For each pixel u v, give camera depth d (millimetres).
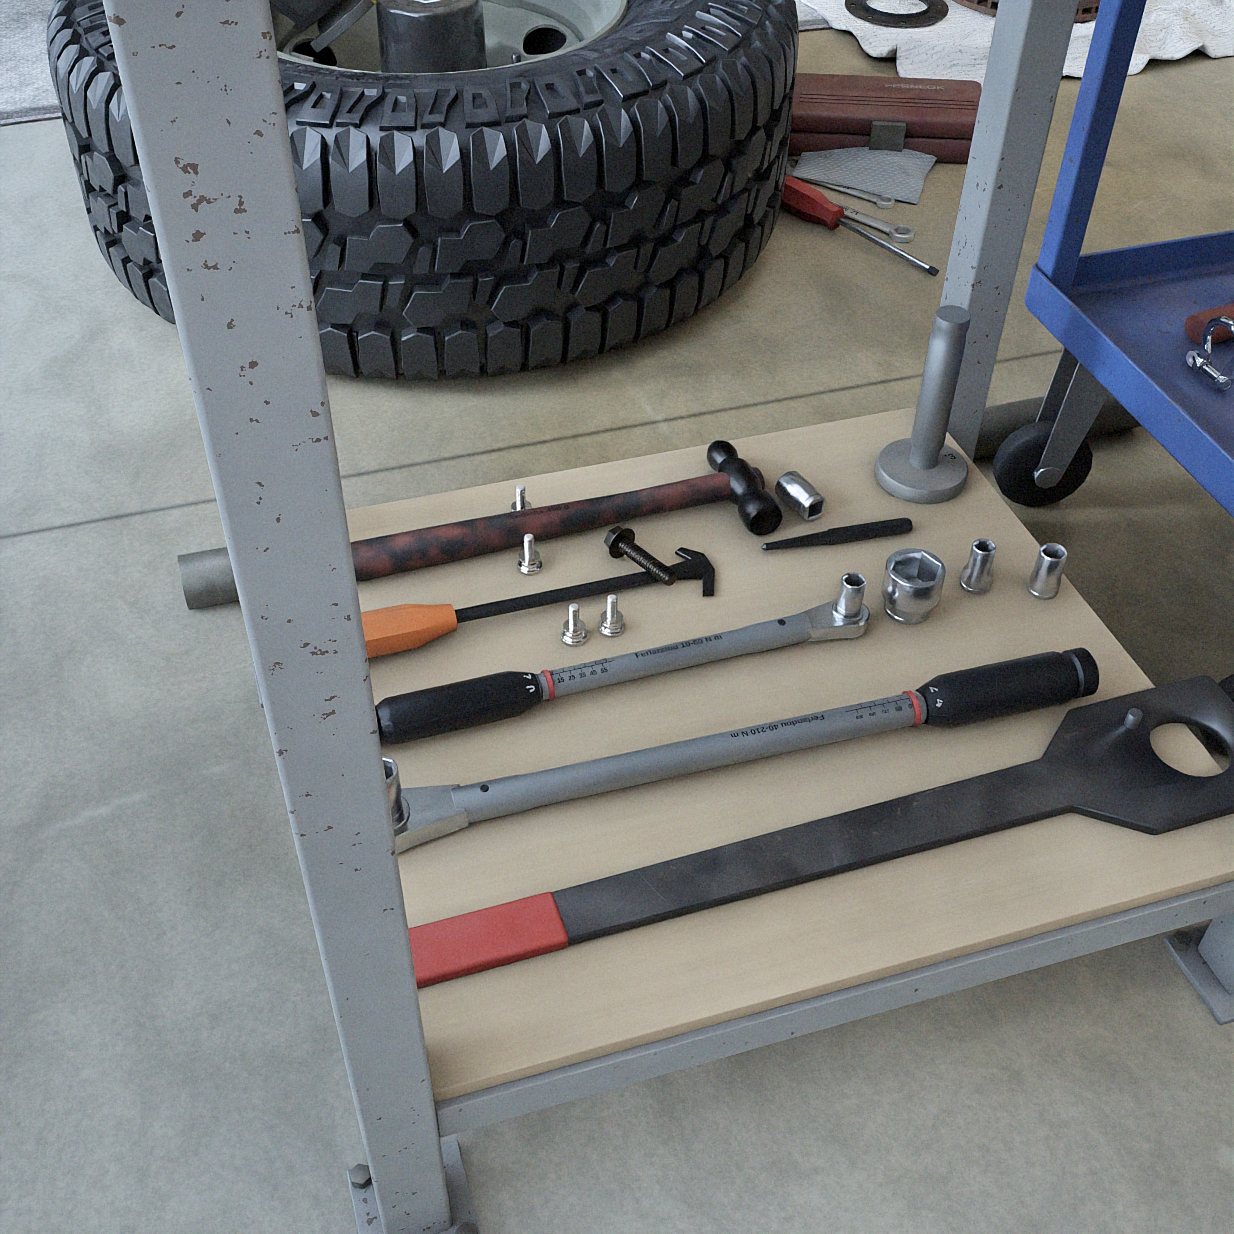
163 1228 857
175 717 1157
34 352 1542
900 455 1147
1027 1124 910
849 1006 826
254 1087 923
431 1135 769
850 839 872
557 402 1484
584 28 1673
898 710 928
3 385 1496
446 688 931
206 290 406
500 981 808
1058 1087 929
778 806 902
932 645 1010
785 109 1555
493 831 886
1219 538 1335
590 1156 892
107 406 1470
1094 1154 896
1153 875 866
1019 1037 955
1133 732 938
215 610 1250
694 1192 876
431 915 840
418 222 1350
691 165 1416
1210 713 951
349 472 1394
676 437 1441
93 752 1129
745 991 805
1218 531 1342
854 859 862
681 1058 806
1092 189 1169
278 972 986
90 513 1345
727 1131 905
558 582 1054
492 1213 865
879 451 1175
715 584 1054
